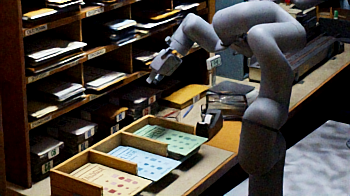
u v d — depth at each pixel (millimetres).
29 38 2122
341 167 2203
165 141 2090
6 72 1891
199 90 2644
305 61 2838
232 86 2647
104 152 2052
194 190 1899
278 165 1752
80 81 2104
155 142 2031
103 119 2241
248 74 2888
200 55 2788
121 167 1913
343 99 4353
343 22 3433
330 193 2031
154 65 2045
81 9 2084
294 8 3117
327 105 3933
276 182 1744
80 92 2037
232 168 2212
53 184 1861
